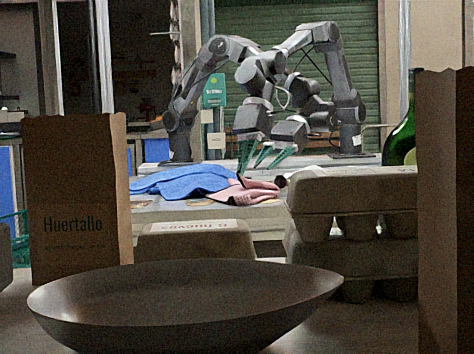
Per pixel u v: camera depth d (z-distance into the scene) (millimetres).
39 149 922
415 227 789
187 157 2113
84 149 918
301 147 1789
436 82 557
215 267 774
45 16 1477
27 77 5992
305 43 1860
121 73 8138
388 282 798
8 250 892
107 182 919
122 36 8115
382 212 774
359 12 8068
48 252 935
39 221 932
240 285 759
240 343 586
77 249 932
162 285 768
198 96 2081
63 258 934
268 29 8080
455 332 526
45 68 1482
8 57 5818
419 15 8094
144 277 767
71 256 933
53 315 681
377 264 787
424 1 8077
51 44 1477
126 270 763
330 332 712
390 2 8078
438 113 555
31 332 751
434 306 579
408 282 791
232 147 8095
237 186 1685
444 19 8099
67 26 8103
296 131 1762
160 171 2078
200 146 5094
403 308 780
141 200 1666
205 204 1568
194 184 1692
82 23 8100
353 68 8134
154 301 755
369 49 8103
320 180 779
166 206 1579
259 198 1567
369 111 8178
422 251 605
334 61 2025
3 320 796
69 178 923
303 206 776
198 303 755
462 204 512
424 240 599
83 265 935
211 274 772
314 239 788
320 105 1805
